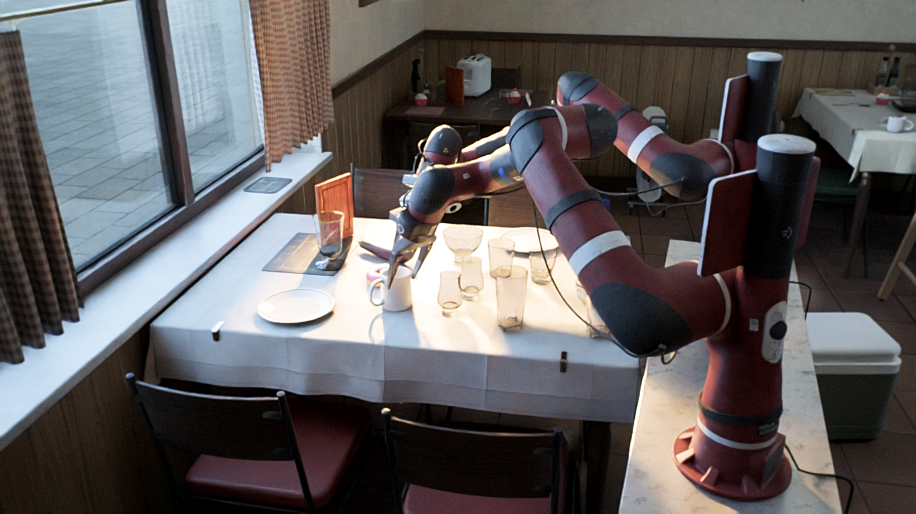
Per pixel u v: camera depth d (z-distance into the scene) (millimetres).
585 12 4822
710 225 1188
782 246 1214
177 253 2286
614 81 4961
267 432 1600
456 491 1564
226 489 1839
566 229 1307
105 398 1864
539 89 5056
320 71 3007
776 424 1338
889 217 4830
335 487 1862
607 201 4081
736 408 1317
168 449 2173
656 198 4745
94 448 1834
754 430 1320
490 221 2891
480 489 1547
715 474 1362
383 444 2160
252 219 2547
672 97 4944
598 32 4857
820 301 3761
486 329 1936
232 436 1617
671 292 1237
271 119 2571
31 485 1628
